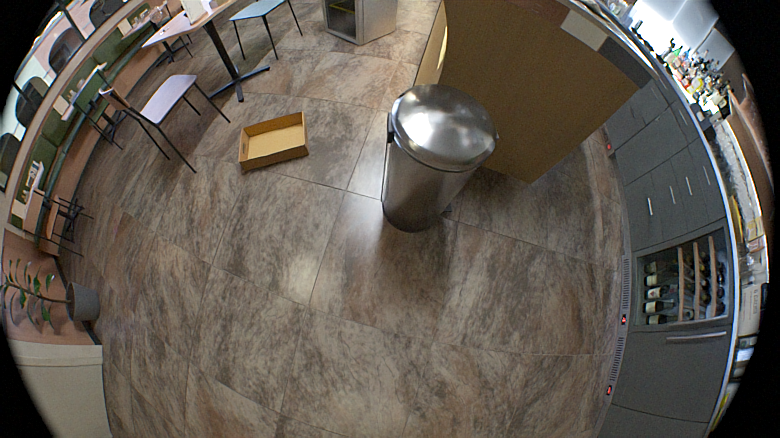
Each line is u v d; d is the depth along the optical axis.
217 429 0.711
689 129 0.460
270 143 1.246
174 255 1.007
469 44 0.618
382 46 1.601
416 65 1.527
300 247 1.069
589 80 0.514
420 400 0.863
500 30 0.523
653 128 0.822
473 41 0.602
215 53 1.629
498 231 1.135
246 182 1.165
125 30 0.889
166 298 0.924
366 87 1.417
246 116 1.319
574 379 0.862
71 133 0.824
